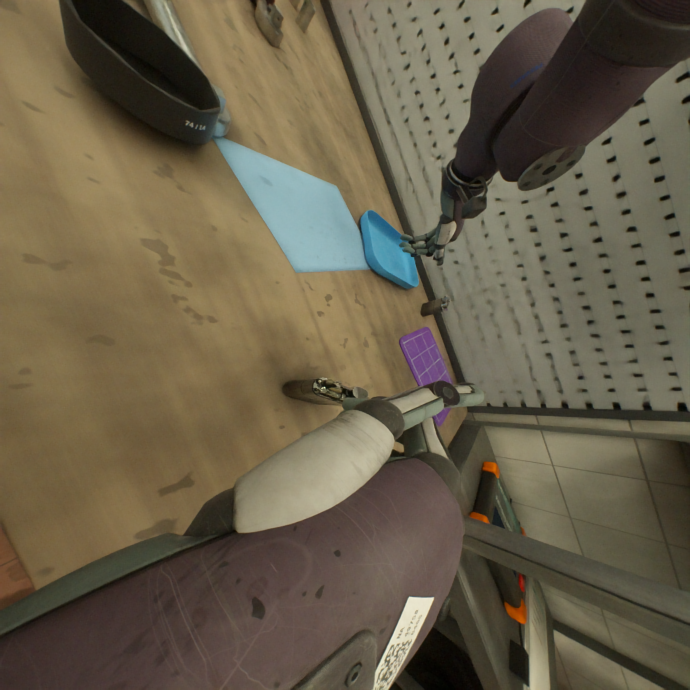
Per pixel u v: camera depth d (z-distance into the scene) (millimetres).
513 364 513
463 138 229
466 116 436
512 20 365
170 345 158
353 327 321
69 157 143
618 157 341
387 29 473
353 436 62
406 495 52
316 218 318
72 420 119
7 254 116
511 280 469
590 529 536
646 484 450
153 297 157
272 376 210
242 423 181
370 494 51
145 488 132
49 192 133
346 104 501
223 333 187
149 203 170
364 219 388
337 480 50
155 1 191
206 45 247
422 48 464
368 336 343
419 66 458
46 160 135
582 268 400
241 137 252
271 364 212
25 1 145
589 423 477
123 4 145
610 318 397
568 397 468
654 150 321
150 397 144
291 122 330
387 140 538
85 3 137
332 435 62
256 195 247
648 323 372
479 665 371
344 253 349
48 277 125
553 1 336
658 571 479
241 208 229
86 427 122
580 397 456
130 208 160
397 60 478
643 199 339
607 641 590
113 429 129
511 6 362
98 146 155
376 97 525
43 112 139
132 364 141
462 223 343
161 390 149
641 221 346
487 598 385
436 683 981
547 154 174
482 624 351
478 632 348
